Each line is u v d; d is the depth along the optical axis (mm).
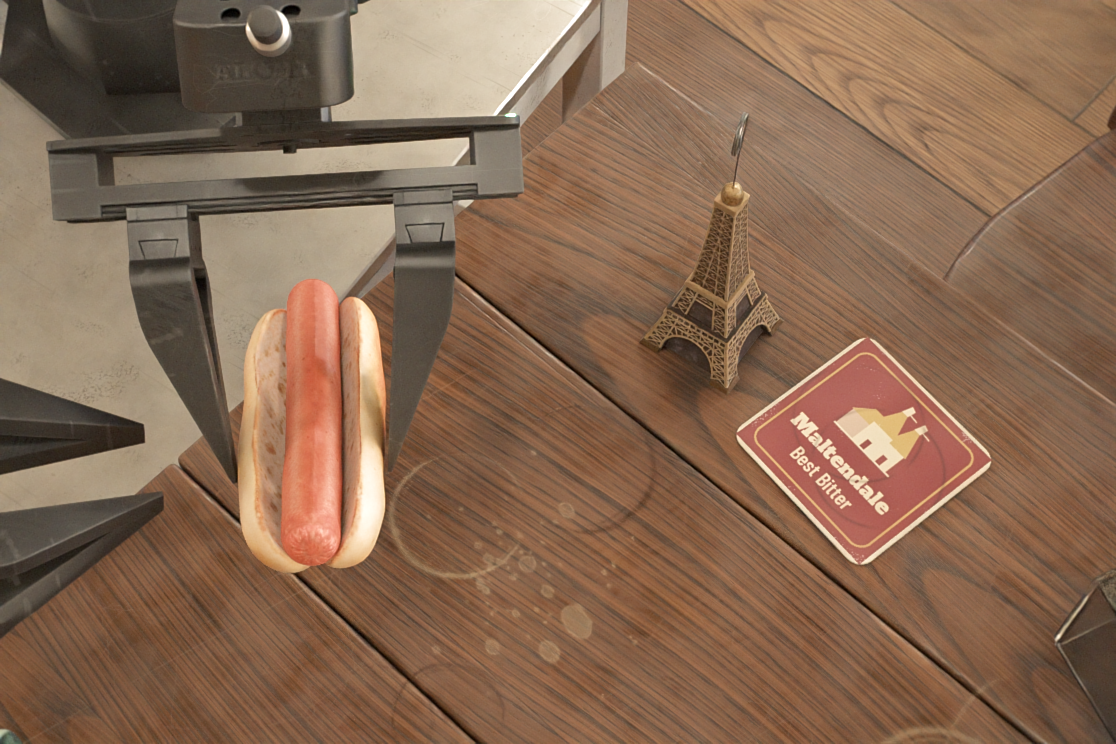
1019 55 1935
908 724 798
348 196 556
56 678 809
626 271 919
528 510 851
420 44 1179
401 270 548
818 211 938
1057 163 1862
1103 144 1311
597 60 1281
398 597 829
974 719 799
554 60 1199
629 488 857
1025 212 1281
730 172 950
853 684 808
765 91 1909
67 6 1090
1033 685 807
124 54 1112
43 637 819
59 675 810
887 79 1918
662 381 887
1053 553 840
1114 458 865
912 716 800
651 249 926
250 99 463
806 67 1926
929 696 805
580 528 846
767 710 801
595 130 964
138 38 1100
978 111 1896
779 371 889
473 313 906
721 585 832
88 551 554
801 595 829
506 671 811
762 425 872
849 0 1973
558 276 918
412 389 565
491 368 890
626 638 819
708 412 878
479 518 849
